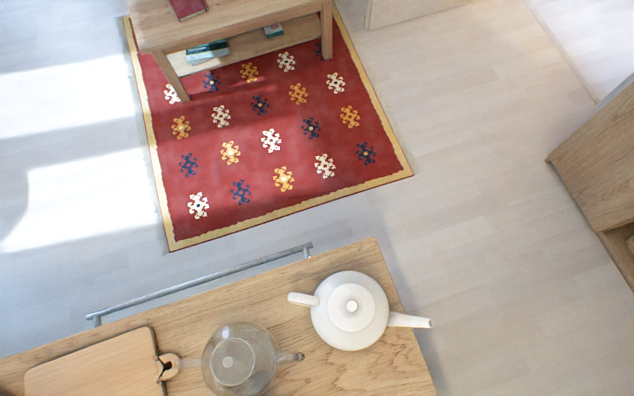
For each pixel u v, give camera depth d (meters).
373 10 1.990
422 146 1.867
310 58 2.056
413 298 1.616
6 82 2.031
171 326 0.724
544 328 1.566
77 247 1.712
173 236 1.719
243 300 0.740
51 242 1.722
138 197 1.793
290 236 1.718
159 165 1.845
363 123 1.911
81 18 2.181
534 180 1.797
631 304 1.596
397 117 1.927
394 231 1.720
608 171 1.476
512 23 2.128
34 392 0.672
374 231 1.721
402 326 0.662
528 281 1.634
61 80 2.033
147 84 2.011
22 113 1.963
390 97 1.969
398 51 2.072
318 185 1.797
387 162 1.834
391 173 1.813
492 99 1.957
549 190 1.778
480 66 2.030
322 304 0.643
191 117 1.937
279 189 1.792
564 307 1.594
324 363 0.698
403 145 1.867
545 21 2.129
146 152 1.873
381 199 1.774
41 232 1.739
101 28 2.154
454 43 2.086
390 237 1.710
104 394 0.669
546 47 2.067
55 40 2.127
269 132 1.900
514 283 1.632
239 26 1.624
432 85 1.991
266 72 2.028
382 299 0.653
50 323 1.599
